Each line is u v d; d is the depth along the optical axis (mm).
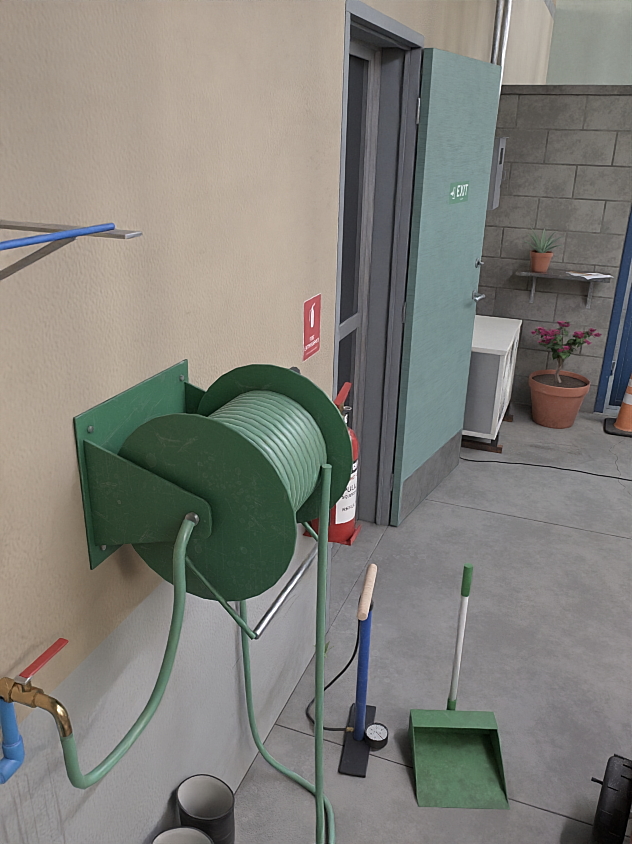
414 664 2551
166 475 1121
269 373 1301
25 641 1085
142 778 1506
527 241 4673
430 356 3310
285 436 1206
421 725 2165
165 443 1099
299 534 2223
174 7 1190
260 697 2121
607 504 3696
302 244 1878
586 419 4802
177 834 1555
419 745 2208
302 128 1761
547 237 4621
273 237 1700
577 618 2816
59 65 967
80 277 1074
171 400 1365
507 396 4493
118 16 1063
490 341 4100
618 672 2536
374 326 3114
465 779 2096
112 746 1372
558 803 2033
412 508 3547
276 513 1069
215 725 1833
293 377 1286
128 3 1080
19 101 912
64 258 1035
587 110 4293
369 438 3314
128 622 1357
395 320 3070
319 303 2064
